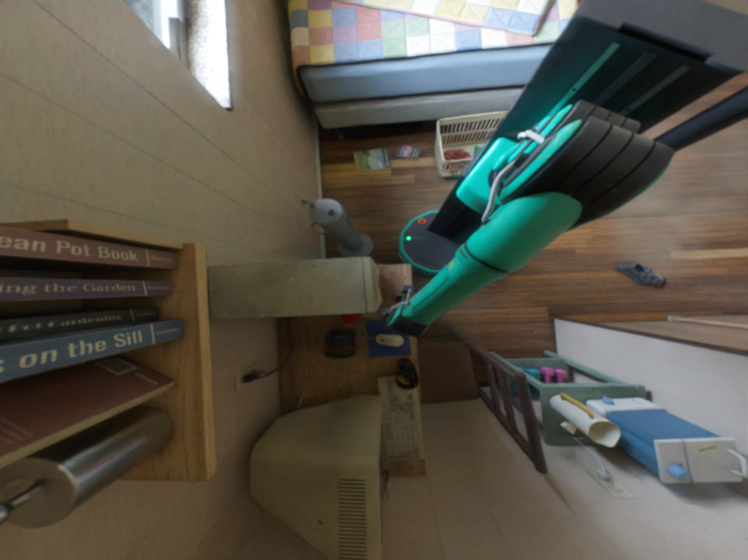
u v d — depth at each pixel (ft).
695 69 0.941
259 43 3.046
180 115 1.756
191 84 1.881
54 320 0.758
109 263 0.833
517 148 1.269
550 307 5.076
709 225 4.915
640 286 4.973
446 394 3.699
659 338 3.068
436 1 3.280
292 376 2.889
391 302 2.833
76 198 1.131
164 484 1.448
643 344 3.282
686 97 1.034
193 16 2.288
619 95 1.133
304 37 3.418
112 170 1.289
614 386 3.183
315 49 3.426
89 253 0.778
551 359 4.496
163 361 1.093
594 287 5.029
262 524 2.306
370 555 1.597
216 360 1.938
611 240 5.028
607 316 5.001
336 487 1.620
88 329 0.852
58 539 0.995
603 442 2.609
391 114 4.441
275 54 3.513
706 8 0.904
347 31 3.407
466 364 3.685
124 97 1.377
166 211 1.590
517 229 0.629
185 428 1.080
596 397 3.193
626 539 2.048
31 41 1.019
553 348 5.055
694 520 2.184
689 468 2.287
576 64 1.090
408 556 1.984
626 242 5.008
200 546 1.667
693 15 0.906
